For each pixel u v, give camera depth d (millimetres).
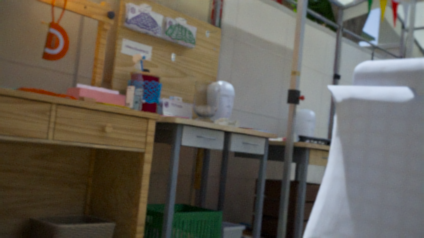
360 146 473
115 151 2224
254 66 3543
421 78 458
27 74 2266
